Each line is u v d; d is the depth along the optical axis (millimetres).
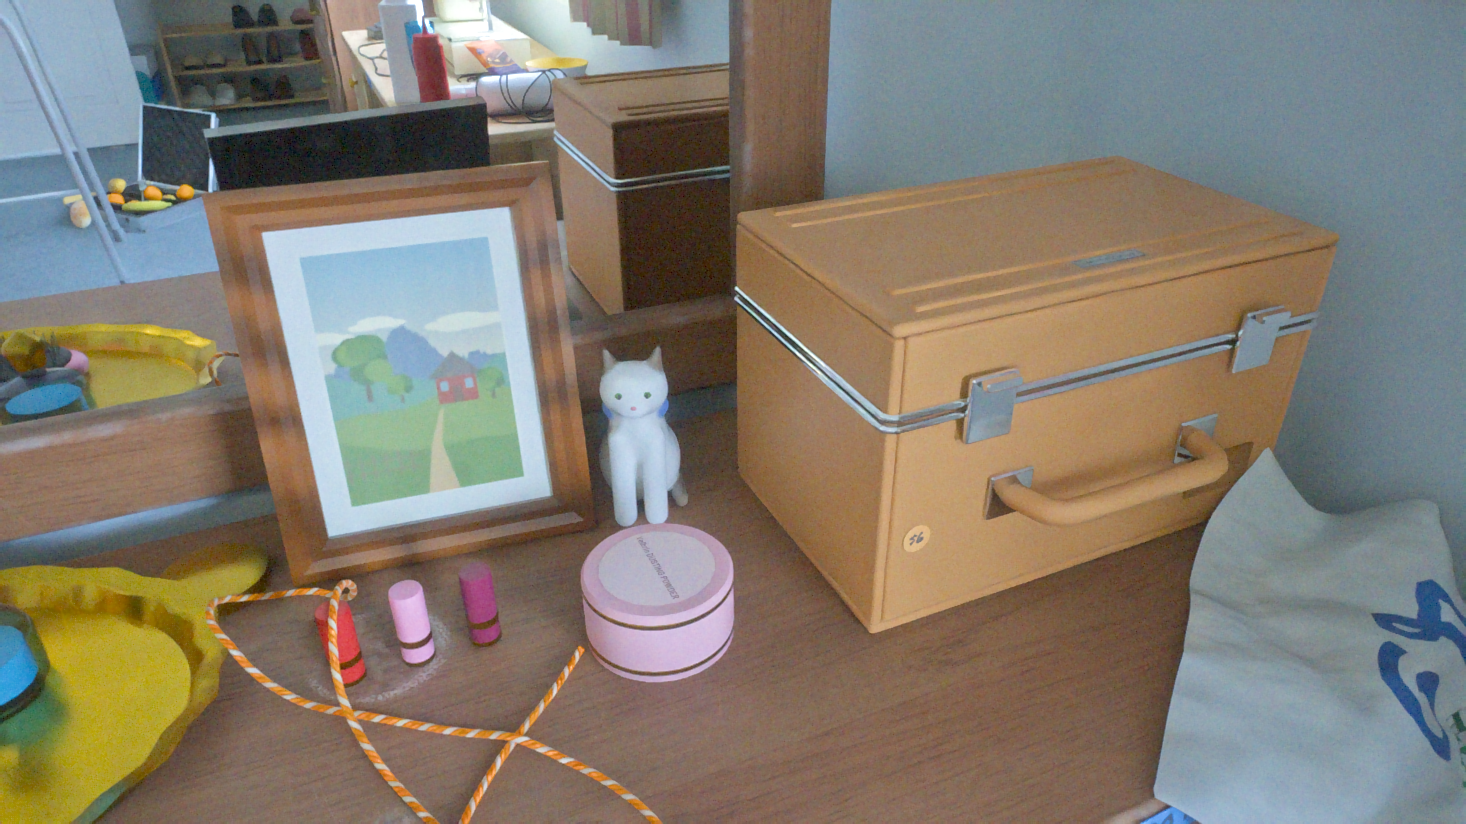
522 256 646
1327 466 794
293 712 564
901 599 612
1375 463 756
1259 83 777
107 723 552
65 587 632
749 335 690
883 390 535
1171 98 856
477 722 558
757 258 649
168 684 578
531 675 589
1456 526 710
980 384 542
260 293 601
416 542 672
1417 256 694
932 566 610
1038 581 662
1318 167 747
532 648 608
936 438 560
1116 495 591
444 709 566
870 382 547
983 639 614
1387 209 706
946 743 544
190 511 776
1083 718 559
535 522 694
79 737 544
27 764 528
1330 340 768
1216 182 833
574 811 507
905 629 622
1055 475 619
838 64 832
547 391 672
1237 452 685
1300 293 638
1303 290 638
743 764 532
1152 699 571
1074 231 632
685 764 532
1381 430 746
